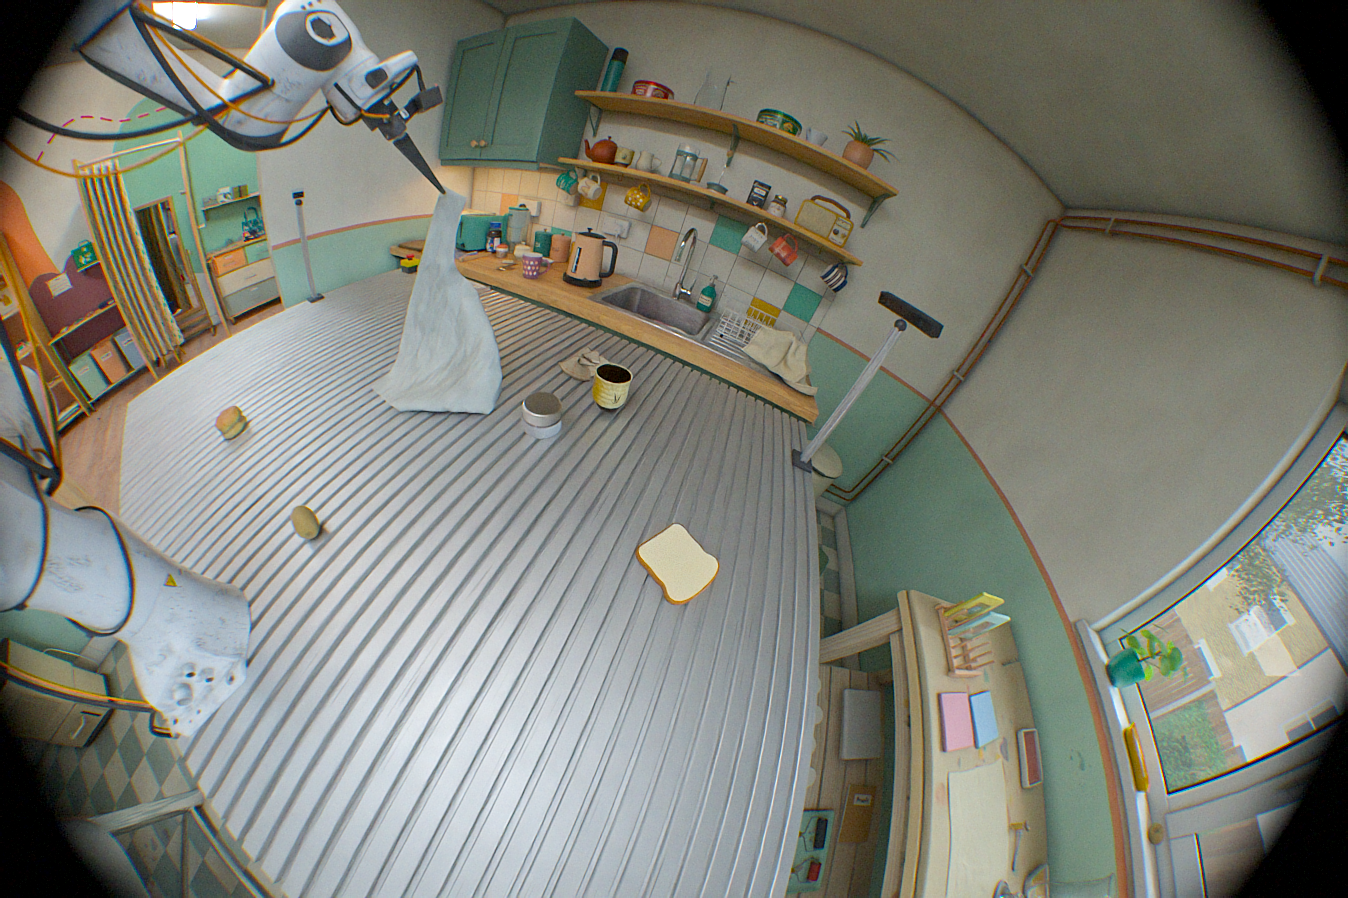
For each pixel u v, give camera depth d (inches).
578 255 41.17
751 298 52.12
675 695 11.25
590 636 12.41
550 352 29.58
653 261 53.37
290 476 9.97
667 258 52.28
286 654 4.60
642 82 27.94
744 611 16.01
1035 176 17.47
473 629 10.51
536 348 29.90
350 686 5.74
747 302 52.80
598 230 52.20
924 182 29.16
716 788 7.89
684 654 13.01
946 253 34.16
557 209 51.18
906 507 49.92
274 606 5.47
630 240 51.95
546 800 6.01
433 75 22.93
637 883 3.77
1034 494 22.69
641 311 54.99
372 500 12.33
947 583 32.09
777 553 19.75
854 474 66.56
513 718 8.30
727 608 15.75
